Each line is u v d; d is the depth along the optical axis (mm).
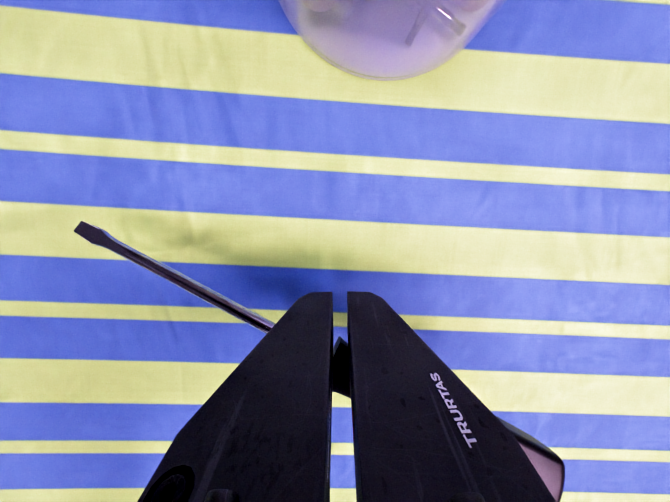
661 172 171
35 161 156
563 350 191
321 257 172
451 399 55
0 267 166
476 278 179
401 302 180
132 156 158
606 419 202
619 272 182
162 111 154
